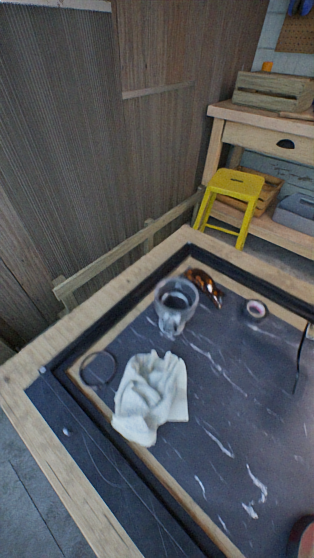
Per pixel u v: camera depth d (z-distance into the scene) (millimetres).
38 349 409
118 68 817
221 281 533
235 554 254
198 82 1187
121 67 823
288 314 474
